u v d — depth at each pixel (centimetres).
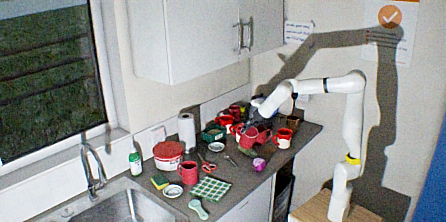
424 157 162.8
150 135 180.5
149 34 144.3
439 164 120.2
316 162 220.7
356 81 116.8
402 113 166.1
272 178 177.6
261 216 178.8
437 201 124.5
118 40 152.3
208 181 158.7
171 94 186.7
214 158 180.5
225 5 157.4
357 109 124.2
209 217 134.9
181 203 145.1
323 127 208.4
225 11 158.4
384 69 166.8
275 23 195.5
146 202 152.1
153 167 175.2
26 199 133.4
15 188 128.5
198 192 150.7
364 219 139.4
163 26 135.6
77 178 151.8
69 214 137.7
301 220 144.8
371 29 165.1
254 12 176.6
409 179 172.8
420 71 152.2
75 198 150.5
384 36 160.9
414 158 167.4
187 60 147.3
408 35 151.2
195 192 150.6
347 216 143.1
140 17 145.2
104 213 150.2
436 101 150.2
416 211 133.1
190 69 150.1
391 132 174.1
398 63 159.7
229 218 151.5
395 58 160.1
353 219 140.6
